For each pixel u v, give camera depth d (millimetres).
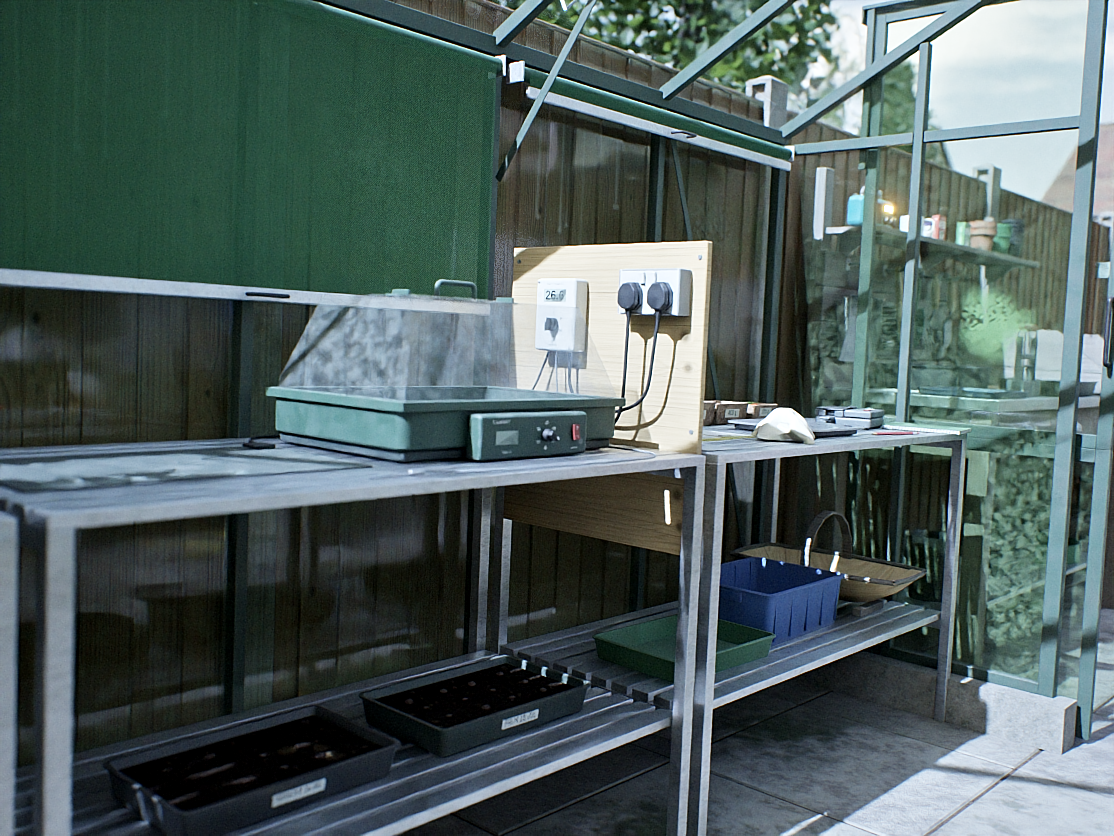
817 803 2362
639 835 2169
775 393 3624
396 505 2443
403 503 2461
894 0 3089
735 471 3474
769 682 2272
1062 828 2290
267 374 2135
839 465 3561
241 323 1984
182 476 1392
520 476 1620
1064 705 2736
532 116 2336
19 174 1630
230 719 1902
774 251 3327
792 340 3685
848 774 2533
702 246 1992
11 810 1102
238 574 2018
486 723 1822
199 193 1848
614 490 2148
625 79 2734
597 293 2169
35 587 1859
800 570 2833
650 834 2176
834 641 2593
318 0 2060
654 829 2199
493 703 1918
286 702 2000
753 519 3397
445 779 1686
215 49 1850
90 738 1952
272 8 1925
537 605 2817
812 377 3613
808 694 3108
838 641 2609
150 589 2017
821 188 3577
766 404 2990
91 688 1946
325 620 2324
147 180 1779
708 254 1989
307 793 1563
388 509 2423
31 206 1646
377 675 2434
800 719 2895
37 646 1132
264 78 1924
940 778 2534
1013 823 2304
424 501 2501
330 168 2041
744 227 3398
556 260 2245
